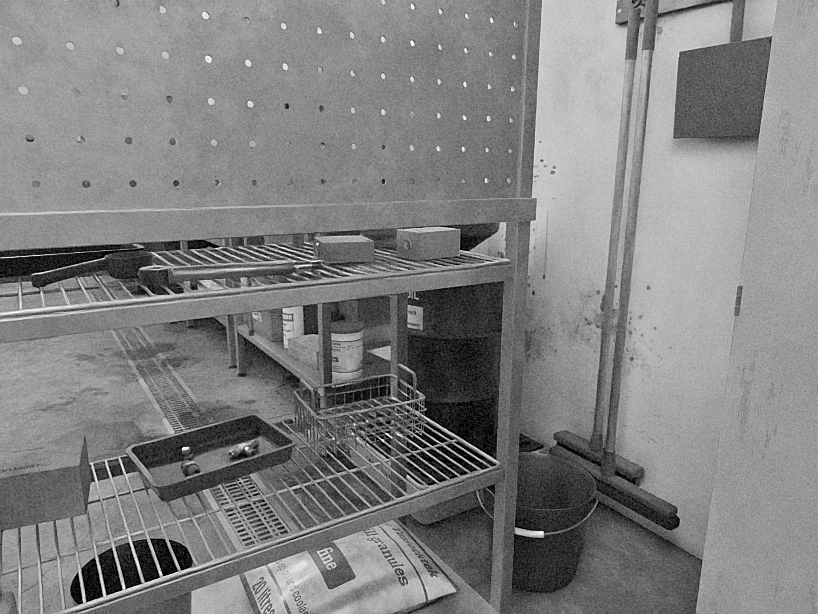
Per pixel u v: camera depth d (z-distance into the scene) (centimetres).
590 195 178.3
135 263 86.5
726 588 104.8
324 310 204.0
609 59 167.2
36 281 81.2
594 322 182.7
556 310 195.4
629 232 153.1
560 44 181.1
